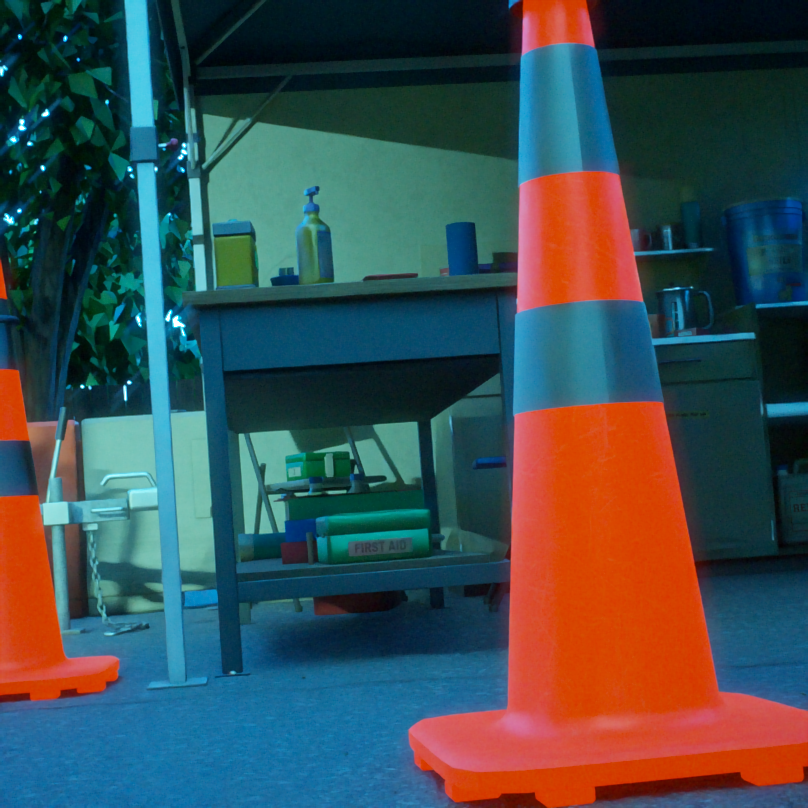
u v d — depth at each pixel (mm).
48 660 2923
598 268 1603
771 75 6200
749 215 5758
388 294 3050
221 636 2989
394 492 3549
